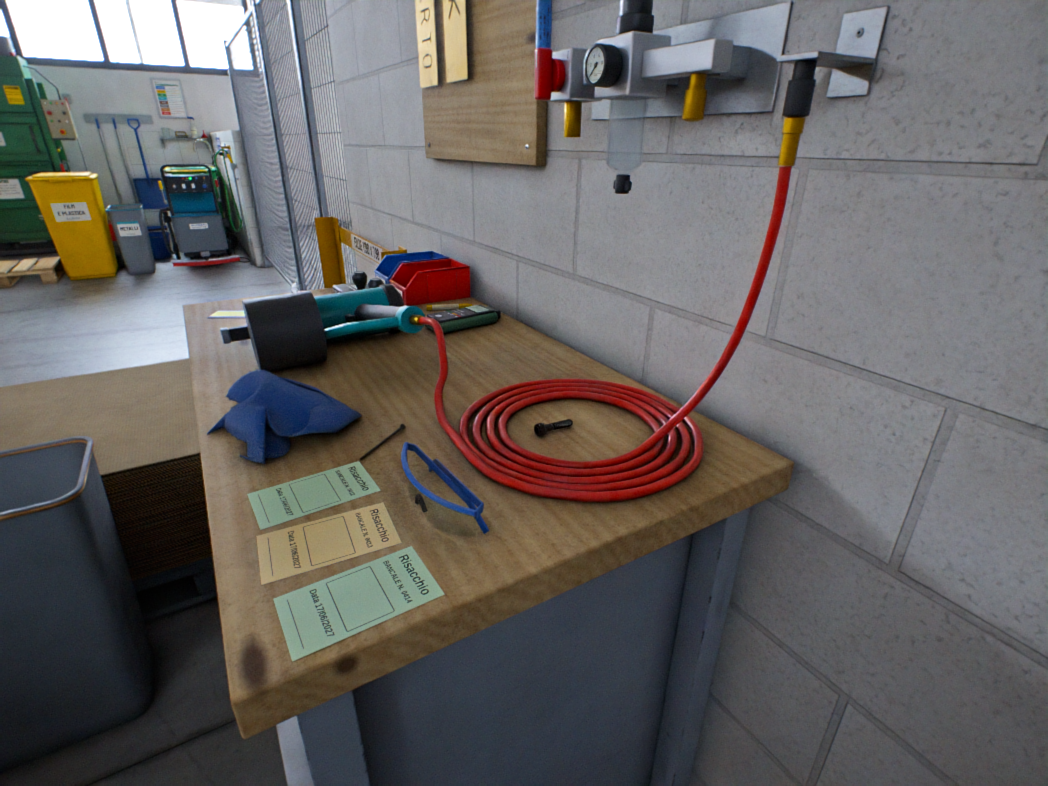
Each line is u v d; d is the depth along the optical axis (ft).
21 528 3.244
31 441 4.821
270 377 2.207
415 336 3.427
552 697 2.296
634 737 2.830
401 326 2.719
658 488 1.896
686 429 2.269
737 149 2.112
